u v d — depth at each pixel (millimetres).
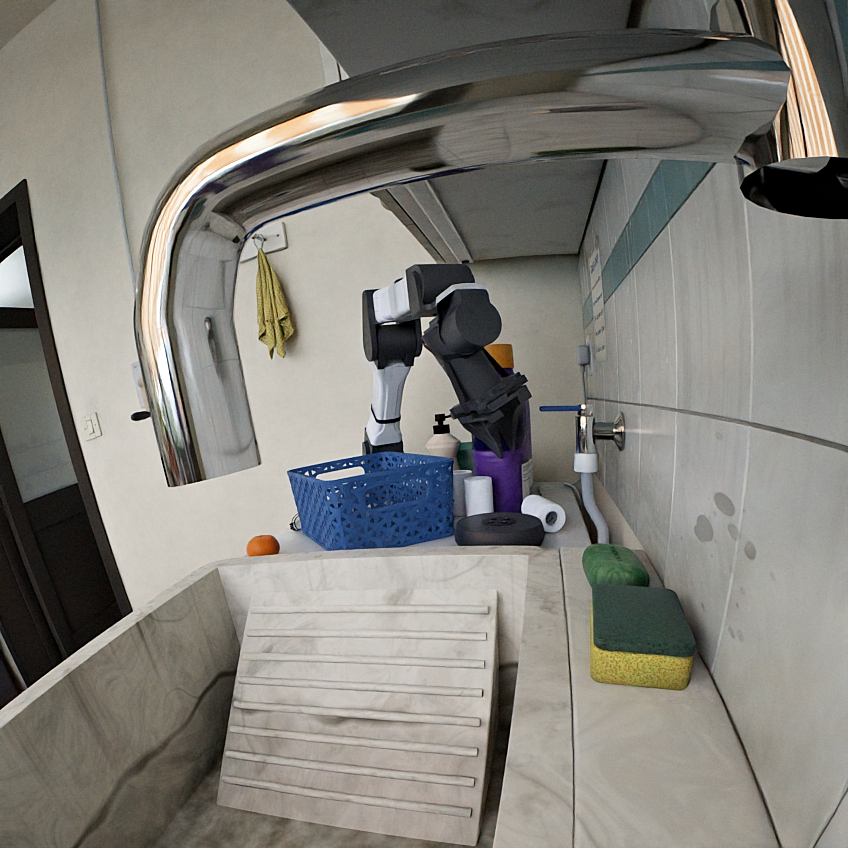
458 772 515
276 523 1345
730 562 235
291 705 587
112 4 447
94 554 2625
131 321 1089
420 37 177
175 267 69
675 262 239
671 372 307
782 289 124
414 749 528
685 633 266
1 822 354
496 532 582
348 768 546
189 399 85
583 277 712
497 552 528
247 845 535
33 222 928
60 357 1200
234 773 600
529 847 199
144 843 529
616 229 382
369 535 664
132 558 1576
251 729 597
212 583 637
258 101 662
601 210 431
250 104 669
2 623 2047
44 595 2241
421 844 505
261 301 947
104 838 471
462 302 429
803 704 155
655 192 231
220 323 81
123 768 500
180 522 1436
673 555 358
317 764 559
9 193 856
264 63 591
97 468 1407
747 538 209
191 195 60
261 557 645
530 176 406
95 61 579
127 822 504
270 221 69
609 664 280
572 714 273
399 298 568
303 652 605
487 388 535
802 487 147
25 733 382
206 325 79
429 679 547
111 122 715
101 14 467
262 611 631
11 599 2085
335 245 871
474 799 503
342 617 598
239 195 61
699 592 295
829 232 81
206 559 1487
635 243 324
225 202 62
